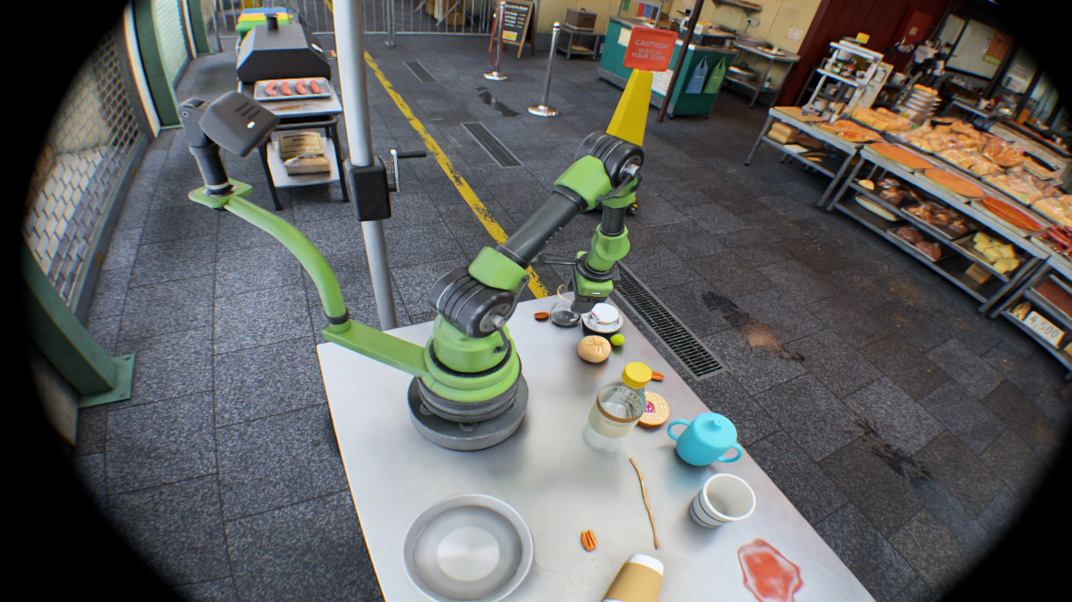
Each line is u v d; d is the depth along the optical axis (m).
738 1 5.996
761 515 0.633
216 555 1.178
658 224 3.086
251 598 1.104
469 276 0.519
